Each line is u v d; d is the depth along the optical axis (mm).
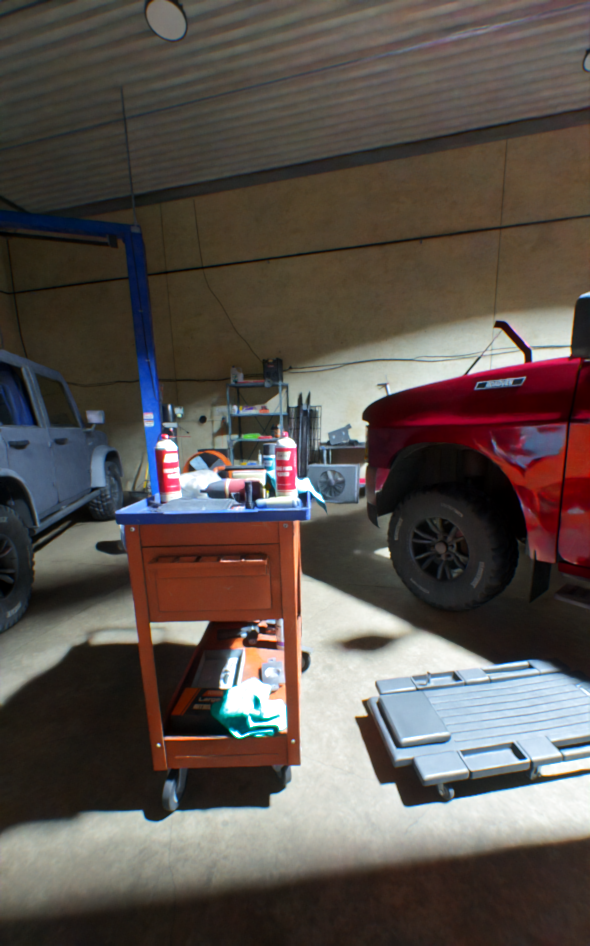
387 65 4091
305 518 953
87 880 998
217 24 3681
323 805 1182
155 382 4891
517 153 4995
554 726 1353
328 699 1641
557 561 1855
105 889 977
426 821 1127
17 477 2461
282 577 1022
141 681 1785
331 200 5625
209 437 6863
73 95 4373
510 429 1861
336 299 5885
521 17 3636
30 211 6689
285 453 1095
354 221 5609
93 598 2687
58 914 929
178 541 1001
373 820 1134
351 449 6298
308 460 6180
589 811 1146
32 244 6923
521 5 3532
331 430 6314
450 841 1072
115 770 1320
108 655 1999
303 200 5714
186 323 6534
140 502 1093
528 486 1835
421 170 5284
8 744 1440
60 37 3770
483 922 896
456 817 1137
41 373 3476
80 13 3554
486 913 913
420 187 5327
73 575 3127
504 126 4897
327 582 2875
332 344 6033
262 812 1164
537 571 1937
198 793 1230
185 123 4814
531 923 893
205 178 5890
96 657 1983
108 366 7058
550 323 5288
